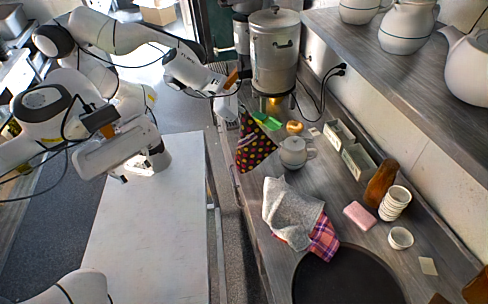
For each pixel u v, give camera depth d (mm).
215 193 1840
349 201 1087
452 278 873
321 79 1570
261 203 1098
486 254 798
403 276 881
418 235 976
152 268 960
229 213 2084
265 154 1132
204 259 975
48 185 2352
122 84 1024
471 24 697
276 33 1167
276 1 1426
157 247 1014
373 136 1202
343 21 880
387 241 965
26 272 1832
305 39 1660
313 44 1571
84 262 985
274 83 1349
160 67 3750
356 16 828
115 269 963
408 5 629
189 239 1032
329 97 1451
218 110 877
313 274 892
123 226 1082
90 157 616
